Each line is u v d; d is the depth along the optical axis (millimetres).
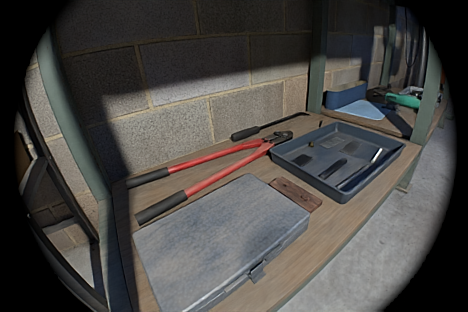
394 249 511
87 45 456
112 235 423
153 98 605
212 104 729
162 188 542
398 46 1565
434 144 997
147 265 293
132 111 583
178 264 293
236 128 836
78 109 496
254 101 839
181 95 652
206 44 637
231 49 694
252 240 324
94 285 484
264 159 633
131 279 313
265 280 303
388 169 524
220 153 651
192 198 496
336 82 1146
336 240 353
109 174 606
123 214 459
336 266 501
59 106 406
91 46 462
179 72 621
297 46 868
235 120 818
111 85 525
